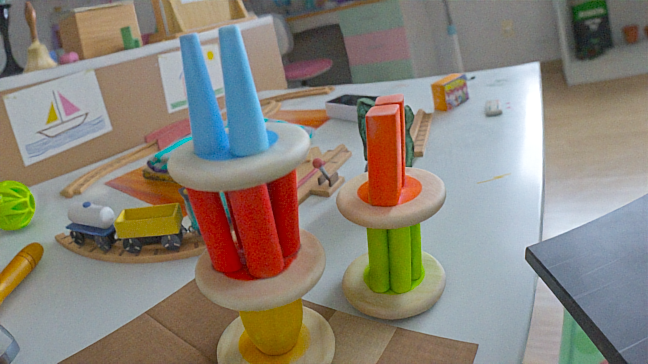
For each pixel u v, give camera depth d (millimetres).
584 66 1314
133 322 240
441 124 468
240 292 159
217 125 188
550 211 711
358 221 201
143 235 339
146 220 340
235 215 172
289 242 181
